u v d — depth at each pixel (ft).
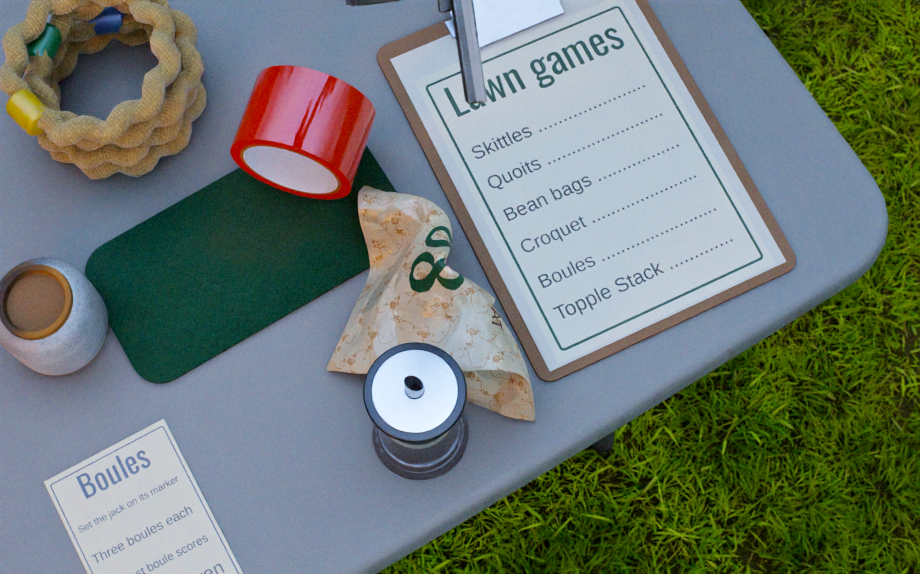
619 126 4.082
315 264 3.957
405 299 3.712
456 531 6.154
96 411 3.841
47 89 3.892
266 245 3.976
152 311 3.918
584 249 3.964
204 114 4.120
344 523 3.741
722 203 4.004
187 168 4.067
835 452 6.245
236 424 3.828
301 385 3.861
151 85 3.789
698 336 3.895
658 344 3.889
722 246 3.963
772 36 6.917
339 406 3.842
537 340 3.883
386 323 3.740
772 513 6.174
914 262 6.512
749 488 6.193
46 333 3.665
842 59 6.837
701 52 4.171
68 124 3.757
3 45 3.853
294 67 3.797
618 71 4.138
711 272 3.939
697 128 4.078
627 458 6.260
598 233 3.978
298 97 3.762
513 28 4.172
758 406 6.212
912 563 6.091
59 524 3.743
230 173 4.047
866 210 4.008
